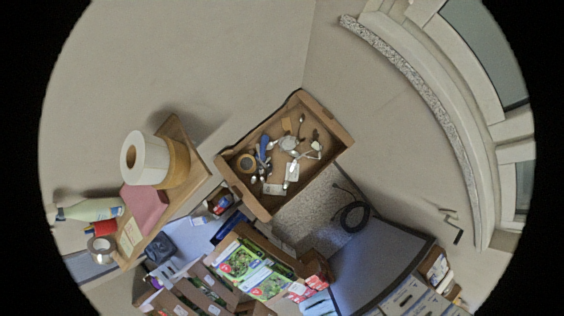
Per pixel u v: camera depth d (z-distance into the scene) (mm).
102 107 100
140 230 201
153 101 204
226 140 626
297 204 1158
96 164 131
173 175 201
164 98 224
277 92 604
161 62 158
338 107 600
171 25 116
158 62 153
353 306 437
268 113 729
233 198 1098
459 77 141
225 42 229
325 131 799
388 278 465
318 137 793
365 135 575
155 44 121
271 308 945
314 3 247
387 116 391
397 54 202
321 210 1150
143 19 70
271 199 737
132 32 71
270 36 294
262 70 406
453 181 247
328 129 777
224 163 612
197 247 1065
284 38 331
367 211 1076
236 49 267
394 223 819
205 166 260
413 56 174
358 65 342
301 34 354
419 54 170
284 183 734
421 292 234
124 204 223
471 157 152
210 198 1113
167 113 261
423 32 151
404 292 309
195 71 238
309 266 857
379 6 186
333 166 1211
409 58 186
